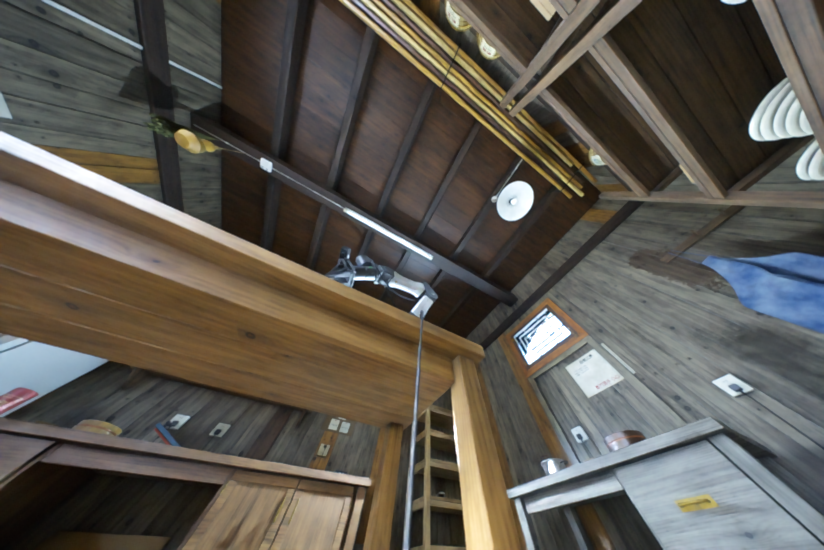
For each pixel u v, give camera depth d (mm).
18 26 958
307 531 1035
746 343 1022
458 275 2572
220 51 1686
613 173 1809
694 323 1213
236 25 1617
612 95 935
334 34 1644
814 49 403
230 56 1709
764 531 556
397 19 1363
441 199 2340
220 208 2371
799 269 933
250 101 1866
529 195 1674
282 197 2320
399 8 1359
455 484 2071
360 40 1663
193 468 1014
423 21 1377
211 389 1653
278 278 363
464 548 1409
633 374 1356
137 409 1381
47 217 265
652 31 616
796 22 388
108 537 1007
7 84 997
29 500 871
